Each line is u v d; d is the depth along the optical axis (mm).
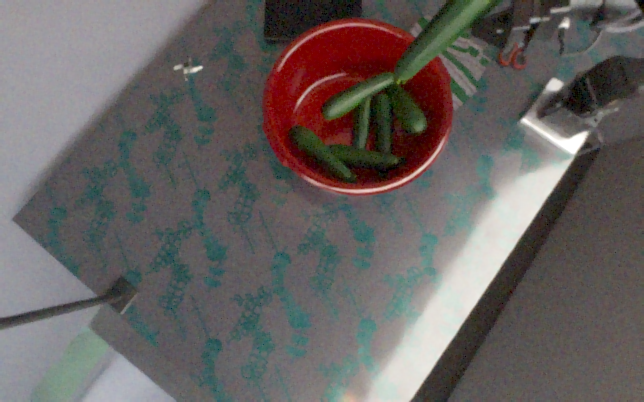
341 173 590
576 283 1107
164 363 1333
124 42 692
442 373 1327
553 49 724
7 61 523
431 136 580
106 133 691
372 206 665
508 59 709
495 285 1385
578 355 929
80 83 664
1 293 833
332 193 669
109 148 686
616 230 1098
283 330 625
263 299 634
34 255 854
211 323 627
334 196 668
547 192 670
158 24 738
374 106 641
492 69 716
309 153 610
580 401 837
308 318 629
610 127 1352
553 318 1098
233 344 621
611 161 1358
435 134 564
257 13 739
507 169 678
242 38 729
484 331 1354
